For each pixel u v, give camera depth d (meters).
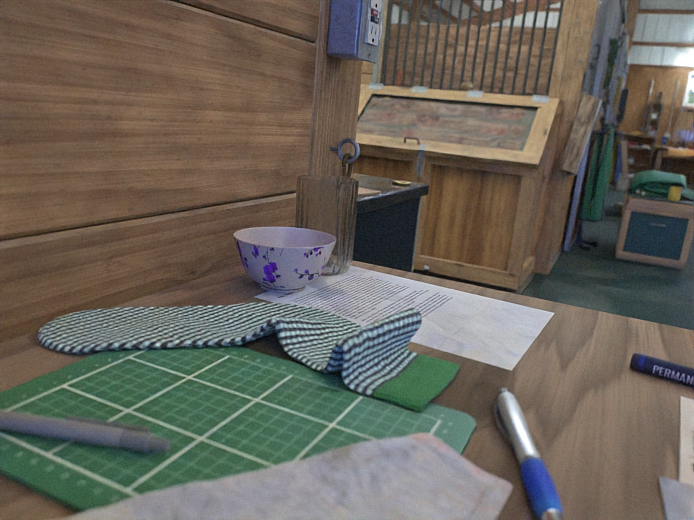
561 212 4.540
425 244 3.949
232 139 0.606
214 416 0.322
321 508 0.251
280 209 0.718
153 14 0.480
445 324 0.511
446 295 0.596
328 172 0.813
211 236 0.604
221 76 0.571
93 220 0.463
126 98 0.471
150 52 0.484
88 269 0.468
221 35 0.560
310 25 0.701
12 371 0.358
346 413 0.339
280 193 0.715
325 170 0.804
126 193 0.489
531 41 4.105
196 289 0.542
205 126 0.564
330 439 0.311
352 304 0.541
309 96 0.730
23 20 0.382
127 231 0.498
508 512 0.271
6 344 0.393
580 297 3.812
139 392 0.340
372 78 4.614
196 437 0.301
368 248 1.245
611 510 0.279
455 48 4.334
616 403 0.392
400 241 1.427
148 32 0.478
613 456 0.327
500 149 3.612
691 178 12.278
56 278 0.442
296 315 0.484
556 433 0.346
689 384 0.426
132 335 0.406
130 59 0.467
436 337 0.479
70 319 0.431
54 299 0.444
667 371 0.433
